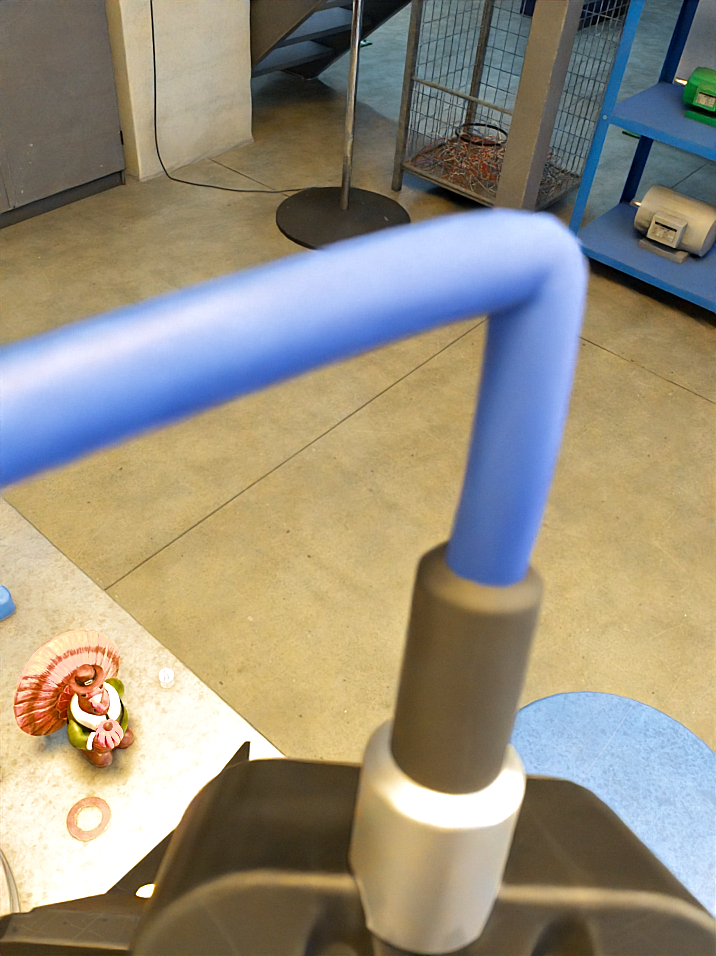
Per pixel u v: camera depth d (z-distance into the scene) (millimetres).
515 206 2497
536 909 55
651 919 55
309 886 54
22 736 541
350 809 67
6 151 2518
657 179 3350
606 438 2110
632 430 2142
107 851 491
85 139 2718
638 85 4231
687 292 2465
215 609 1637
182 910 54
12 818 501
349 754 1432
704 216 2482
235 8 2915
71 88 2579
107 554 1719
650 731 850
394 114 3662
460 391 2210
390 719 56
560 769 813
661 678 1590
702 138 2247
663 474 2025
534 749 827
